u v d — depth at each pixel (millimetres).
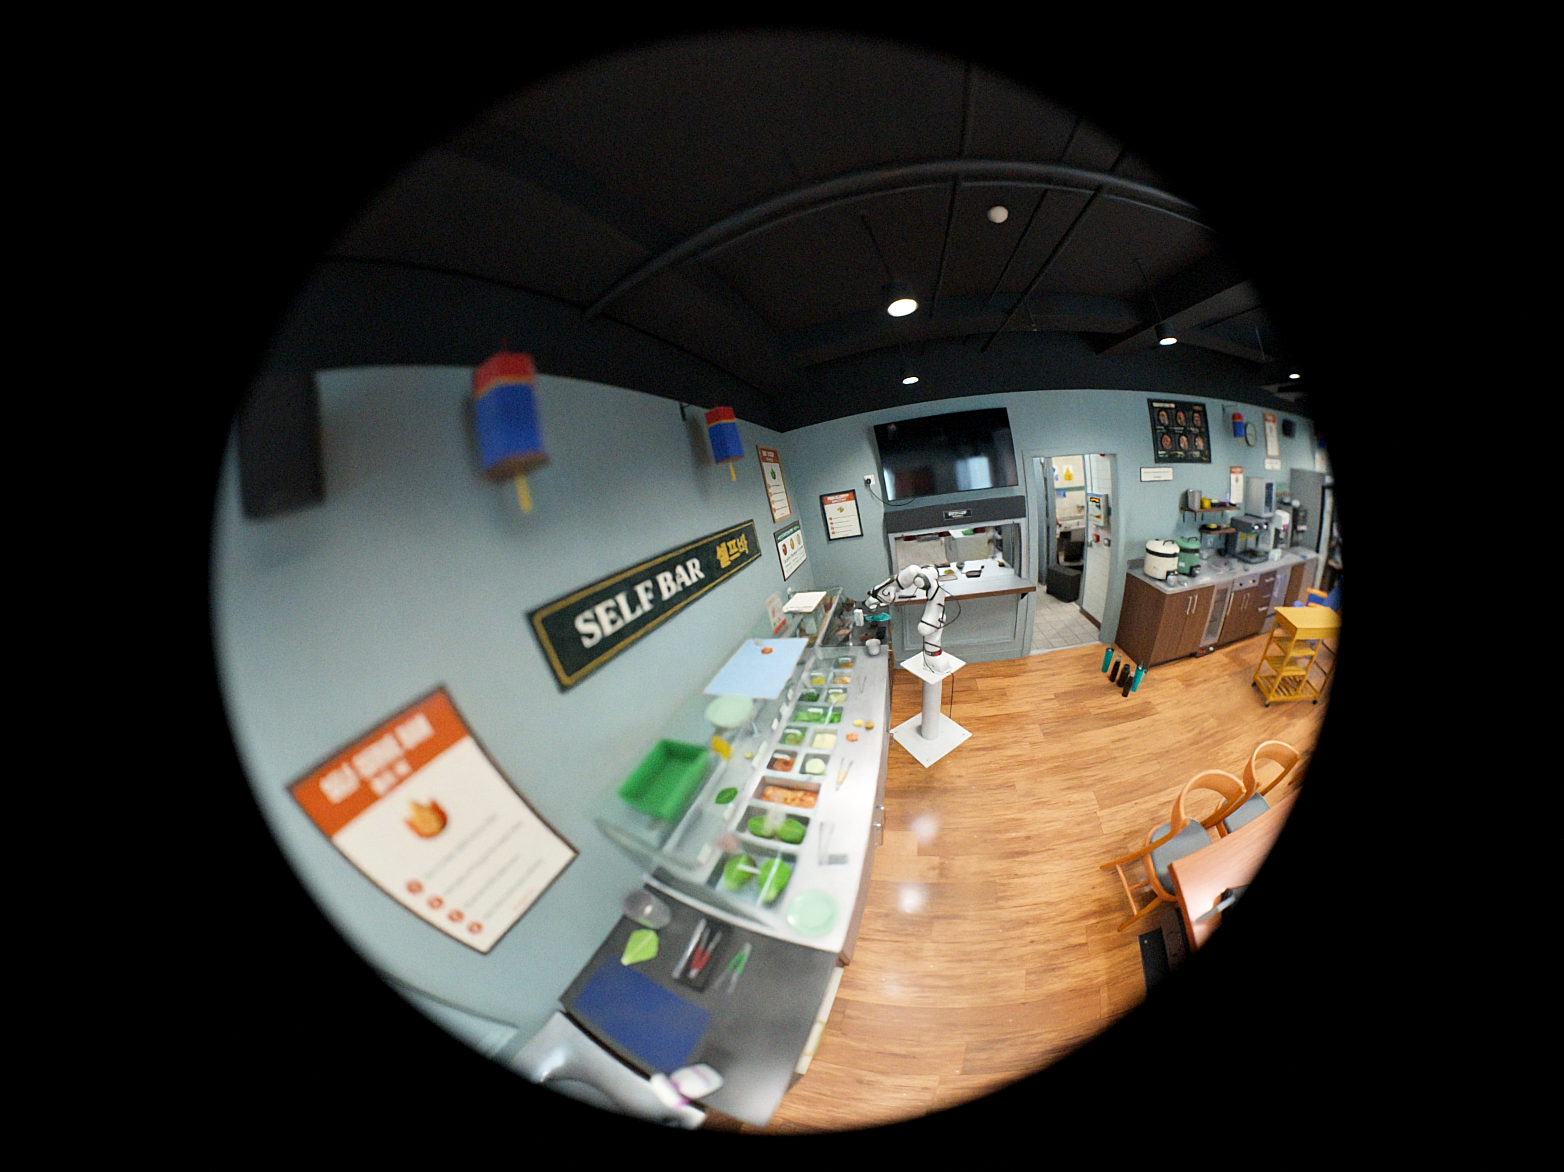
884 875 1173
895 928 842
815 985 359
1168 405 1152
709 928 570
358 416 216
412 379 316
